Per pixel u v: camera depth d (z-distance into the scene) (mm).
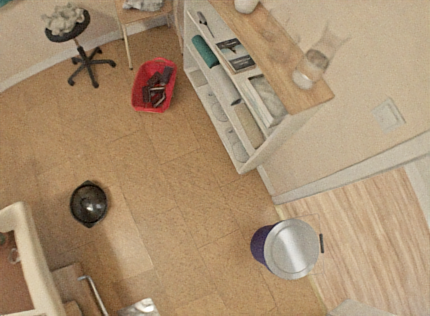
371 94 525
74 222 1329
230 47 988
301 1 596
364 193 1541
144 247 1327
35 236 773
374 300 1291
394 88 448
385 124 507
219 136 1581
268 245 1041
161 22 1846
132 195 1416
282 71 663
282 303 1273
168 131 1564
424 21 301
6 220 730
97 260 1274
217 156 1537
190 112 1620
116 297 1215
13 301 633
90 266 1257
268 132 905
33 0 1090
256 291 1291
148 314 1196
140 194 1422
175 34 1849
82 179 1417
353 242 1421
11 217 736
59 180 1400
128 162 1478
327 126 755
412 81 393
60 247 1271
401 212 1517
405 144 463
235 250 1363
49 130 1500
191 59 1533
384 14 380
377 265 1375
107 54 1737
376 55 457
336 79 626
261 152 1028
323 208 1483
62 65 1681
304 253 1029
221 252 1353
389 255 1403
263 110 873
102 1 1391
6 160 1401
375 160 582
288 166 1137
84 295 1109
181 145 1541
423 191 1495
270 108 903
